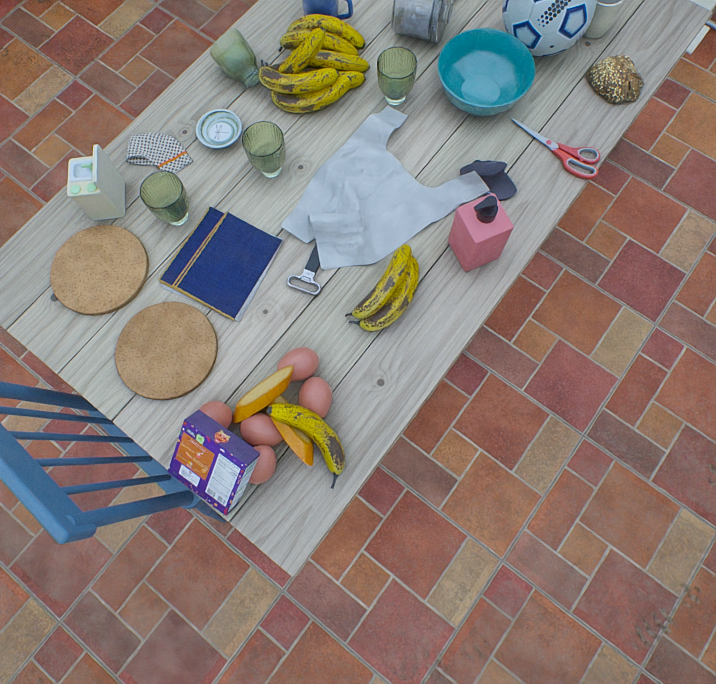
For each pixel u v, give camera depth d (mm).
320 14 1261
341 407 1059
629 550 1681
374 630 1630
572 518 1712
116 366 1079
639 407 1809
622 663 1593
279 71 1232
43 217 1193
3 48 2299
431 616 1638
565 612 1635
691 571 1661
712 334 1877
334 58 1237
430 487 1747
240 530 996
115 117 2185
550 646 1609
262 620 1644
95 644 1633
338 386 1071
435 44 1311
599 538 1694
